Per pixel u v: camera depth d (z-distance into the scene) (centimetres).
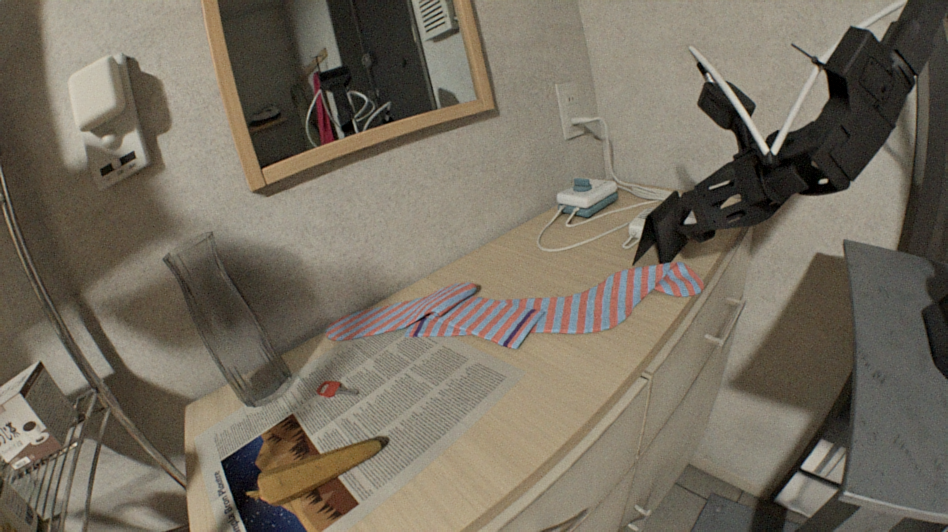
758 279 61.1
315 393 37.2
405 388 35.8
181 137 32.9
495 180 63.8
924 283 20.3
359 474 26.6
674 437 52.0
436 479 25.3
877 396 15.4
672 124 64.8
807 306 52.5
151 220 32.5
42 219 21.9
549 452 25.6
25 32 13.2
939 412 9.2
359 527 21.7
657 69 61.6
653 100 65.8
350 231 49.9
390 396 35.1
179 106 31.8
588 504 33.2
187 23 29.1
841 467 56.9
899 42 9.1
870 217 36.4
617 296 41.2
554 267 51.5
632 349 33.4
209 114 34.5
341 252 49.7
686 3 49.4
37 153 19.8
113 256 29.7
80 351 25.1
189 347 37.9
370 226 51.6
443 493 24.0
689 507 81.0
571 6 66.2
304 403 35.8
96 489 26.7
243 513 22.5
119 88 23.7
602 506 37.2
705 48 51.4
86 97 20.7
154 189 32.1
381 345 43.5
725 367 70.6
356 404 34.7
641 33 60.1
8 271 18.4
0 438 10.1
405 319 46.9
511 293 48.0
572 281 47.2
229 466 27.7
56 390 19.8
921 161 24.1
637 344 33.8
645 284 41.1
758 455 71.2
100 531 25.5
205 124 34.5
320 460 25.7
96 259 28.1
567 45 67.8
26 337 20.7
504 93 60.8
